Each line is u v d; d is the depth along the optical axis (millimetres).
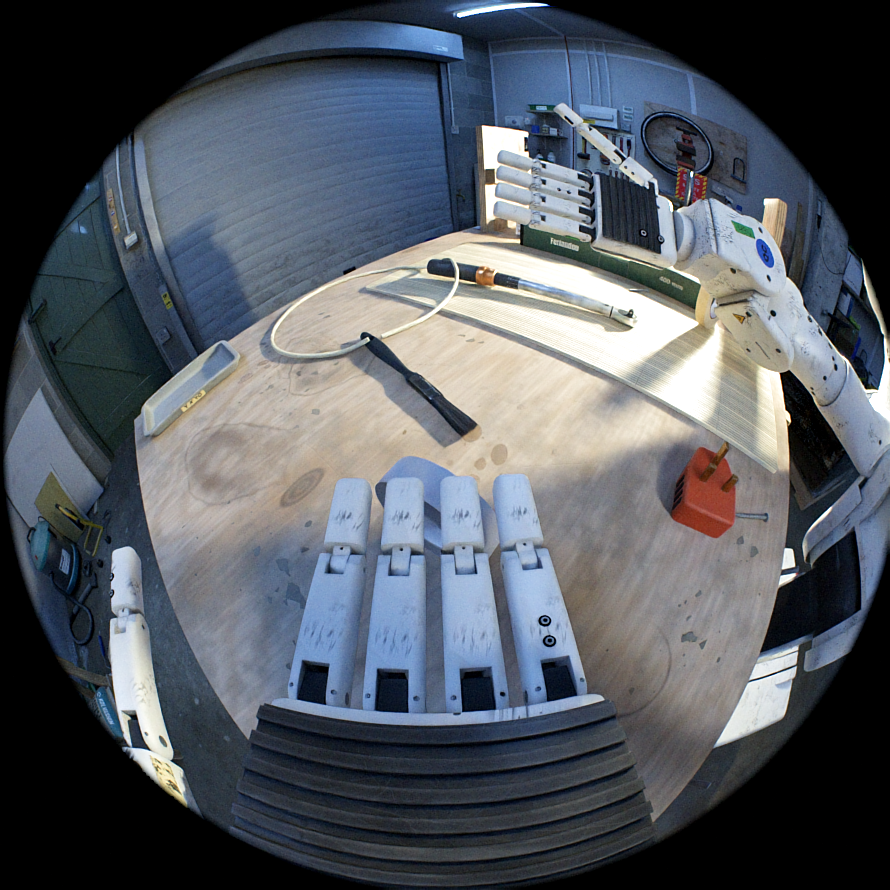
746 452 226
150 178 680
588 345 329
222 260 1442
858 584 96
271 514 226
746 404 263
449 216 2626
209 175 1004
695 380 289
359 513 111
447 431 268
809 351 174
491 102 2004
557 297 384
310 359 353
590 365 309
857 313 746
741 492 204
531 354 328
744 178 1071
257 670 149
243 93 692
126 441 1512
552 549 199
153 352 1491
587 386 294
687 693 119
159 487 247
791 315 177
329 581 89
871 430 110
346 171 1684
